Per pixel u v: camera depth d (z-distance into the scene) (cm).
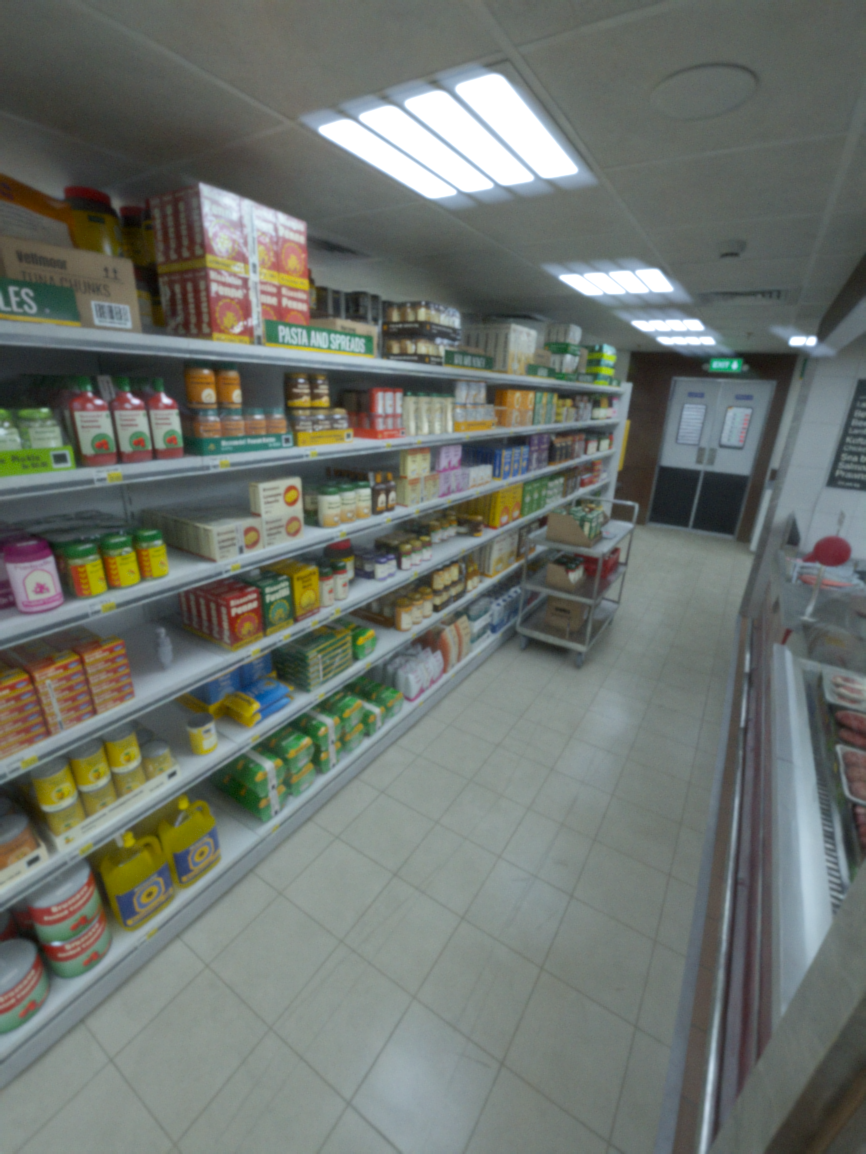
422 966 157.2
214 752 166.2
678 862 196.9
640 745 263.7
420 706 268.0
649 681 324.2
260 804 182.9
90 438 113.2
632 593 469.6
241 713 176.1
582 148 126.2
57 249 106.7
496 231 197.5
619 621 409.5
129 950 143.8
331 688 208.2
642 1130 121.9
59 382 116.4
